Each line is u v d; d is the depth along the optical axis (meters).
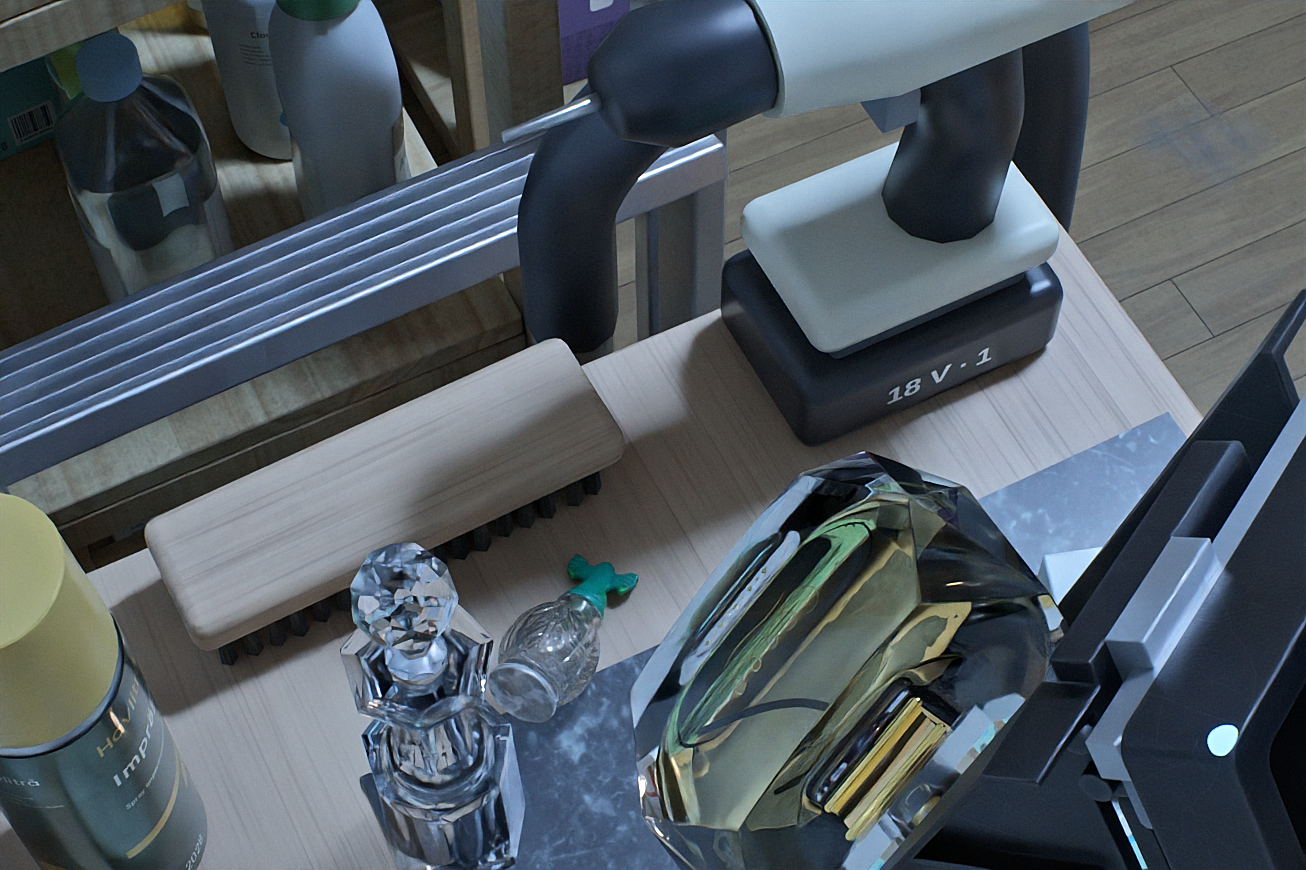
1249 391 0.370
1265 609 0.309
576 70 1.997
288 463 0.770
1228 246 1.985
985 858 0.349
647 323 1.359
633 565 0.793
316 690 0.767
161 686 0.768
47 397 1.028
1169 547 0.324
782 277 0.774
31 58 0.987
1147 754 0.299
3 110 1.376
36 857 0.687
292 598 0.747
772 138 2.054
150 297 1.078
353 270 1.065
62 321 1.341
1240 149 2.046
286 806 0.744
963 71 0.694
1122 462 0.812
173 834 0.695
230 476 1.326
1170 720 0.299
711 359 0.839
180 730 0.759
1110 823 0.328
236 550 0.751
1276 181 2.025
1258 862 0.299
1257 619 0.308
